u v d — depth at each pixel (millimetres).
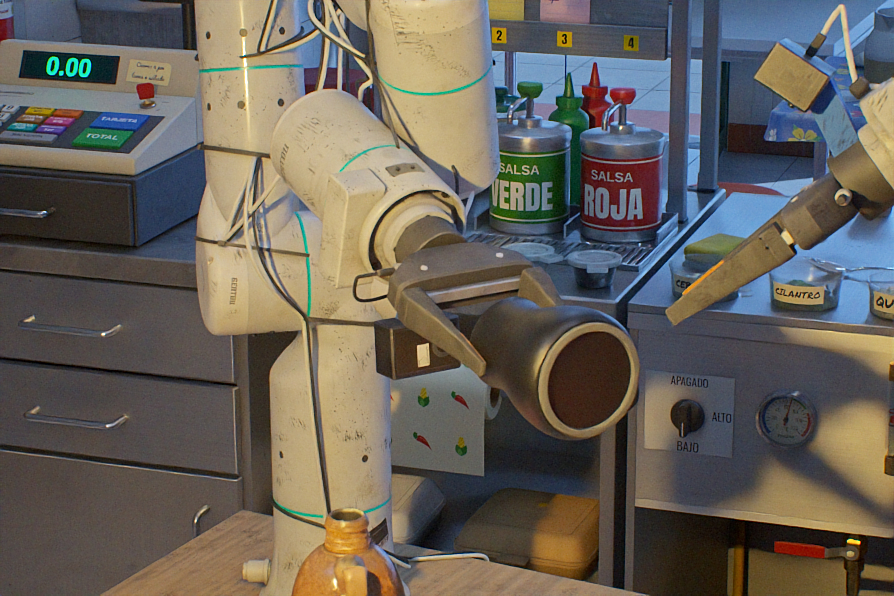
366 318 2265
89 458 3321
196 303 3177
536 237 3236
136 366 3239
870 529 2934
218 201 2244
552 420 1657
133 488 3298
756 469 2964
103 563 3352
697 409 2954
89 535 3346
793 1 6584
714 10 3438
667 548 3252
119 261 3197
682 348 2953
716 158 3513
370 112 1984
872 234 3275
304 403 2282
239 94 2220
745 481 2974
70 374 3280
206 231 2240
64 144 3259
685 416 2938
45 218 3238
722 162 7707
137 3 5787
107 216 3202
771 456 2952
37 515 3368
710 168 3509
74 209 3217
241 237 2233
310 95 1988
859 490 2924
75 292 3239
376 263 1901
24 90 3442
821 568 3635
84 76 3428
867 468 2913
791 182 7429
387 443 2336
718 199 3498
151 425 3258
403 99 1941
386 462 2338
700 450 2981
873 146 1613
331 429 2286
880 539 3588
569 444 3675
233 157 2228
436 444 3014
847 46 1633
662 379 2972
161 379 3240
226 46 2219
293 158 1961
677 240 3262
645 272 3100
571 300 2982
